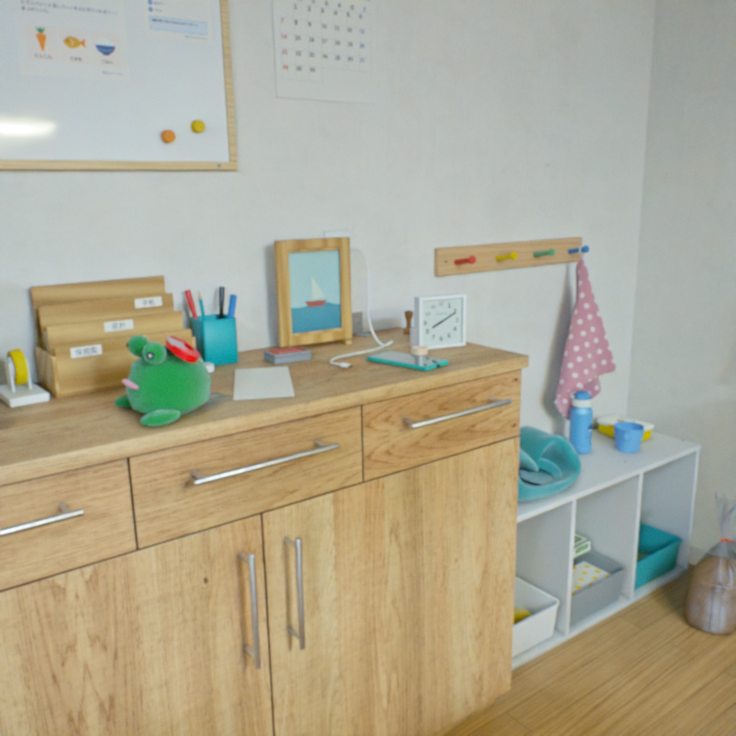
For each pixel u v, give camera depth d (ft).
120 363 4.138
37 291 4.132
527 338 6.819
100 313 4.252
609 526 6.966
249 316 5.053
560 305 7.015
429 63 5.568
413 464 4.390
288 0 4.787
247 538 3.781
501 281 6.472
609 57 6.778
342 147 5.247
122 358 4.140
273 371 4.451
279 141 4.944
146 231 4.521
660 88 7.122
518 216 6.449
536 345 6.914
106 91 4.206
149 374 3.487
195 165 4.582
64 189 4.196
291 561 3.978
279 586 3.961
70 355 3.962
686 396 7.409
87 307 4.201
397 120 5.489
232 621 3.821
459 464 4.629
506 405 4.792
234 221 4.856
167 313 4.377
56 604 3.245
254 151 4.849
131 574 3.433
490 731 5.325
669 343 7.471
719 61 6.628
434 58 5.587
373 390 4.058
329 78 5.072
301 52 4.910
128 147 4.336
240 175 4.822
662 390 7.620
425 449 4.426
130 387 3.498
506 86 6.080
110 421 3.540
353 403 3.991
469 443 4.648
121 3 4.166
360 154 5.349
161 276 4.556
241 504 3.722
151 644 3.563
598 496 7.017
